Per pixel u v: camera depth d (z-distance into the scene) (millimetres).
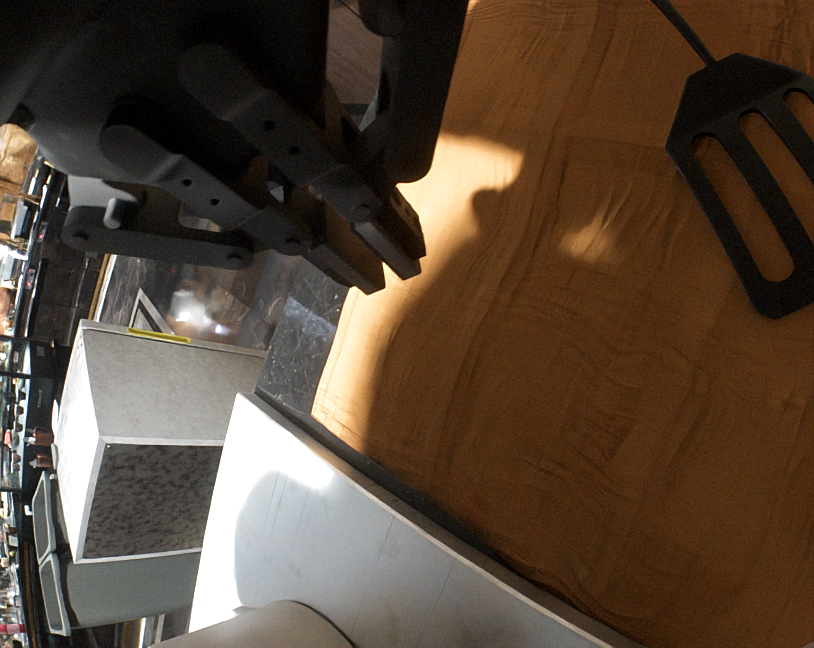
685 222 163
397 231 138
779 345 135
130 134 74
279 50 74
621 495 166
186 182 94
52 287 3719
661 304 167
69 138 77
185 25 64
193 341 1282
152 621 2458
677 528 149
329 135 97
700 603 137
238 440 308
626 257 178
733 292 148
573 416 184
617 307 178
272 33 70
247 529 289
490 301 217
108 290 3882
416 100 90
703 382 152
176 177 90
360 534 225
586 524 172
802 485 122
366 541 222
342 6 899
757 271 141
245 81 71
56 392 2135
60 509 1160
